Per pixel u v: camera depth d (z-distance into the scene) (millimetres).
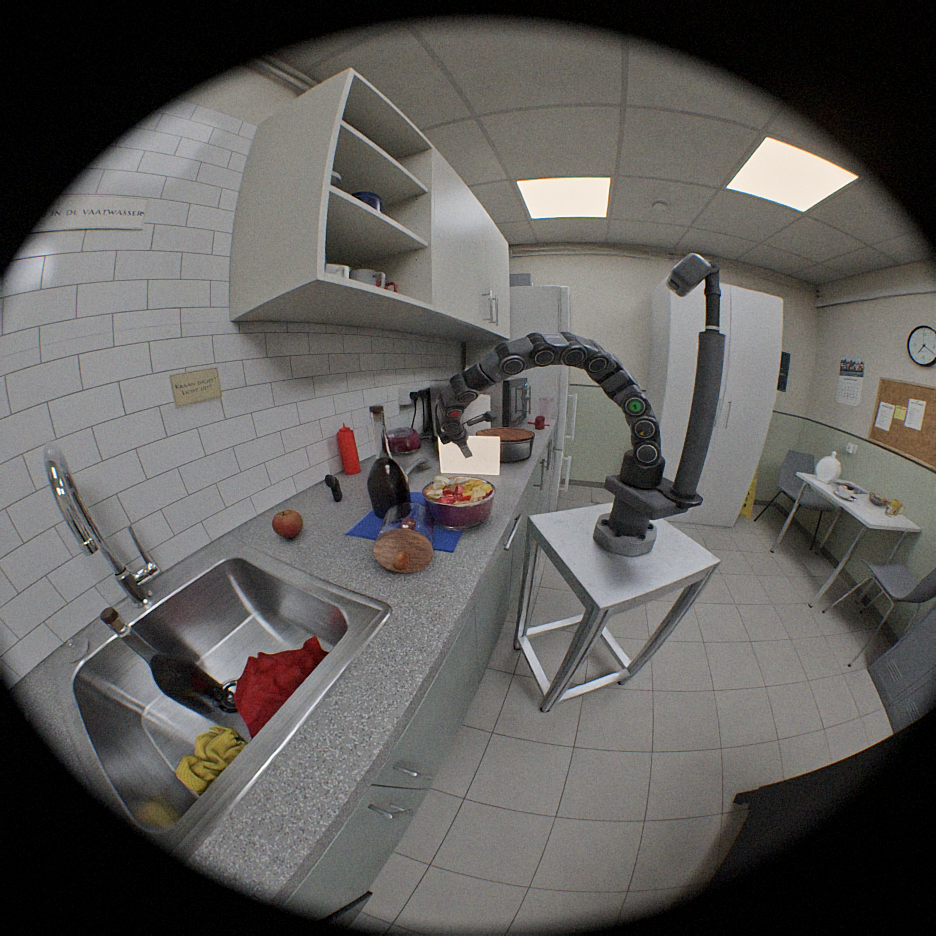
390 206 576
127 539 301
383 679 264
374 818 198
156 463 363
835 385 1207
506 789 510
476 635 667
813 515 1517
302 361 687
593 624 499
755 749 392
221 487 522
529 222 1498
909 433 516
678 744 553
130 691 171
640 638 1098
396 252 643
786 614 962
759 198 505
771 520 1907
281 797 99
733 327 1295
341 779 137
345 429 836
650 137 404
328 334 748
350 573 448
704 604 1216
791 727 391
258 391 579
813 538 1378
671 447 1831
